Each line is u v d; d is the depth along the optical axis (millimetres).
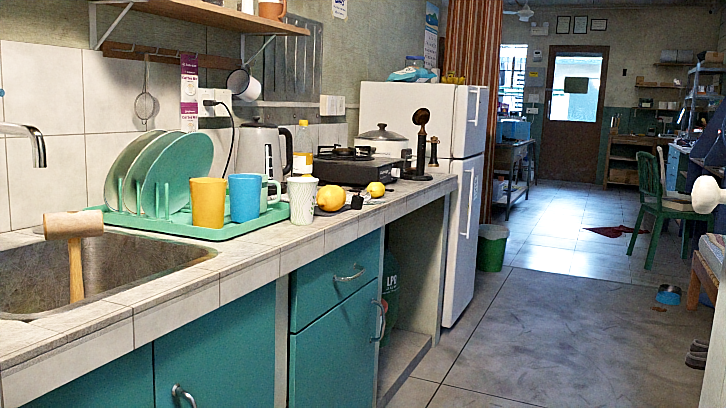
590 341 2748
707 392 816
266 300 1163
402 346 2465
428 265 2563
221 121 1835
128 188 1298
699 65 6580
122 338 792
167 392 909
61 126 1280
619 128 8495
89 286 1223
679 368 2485
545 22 8609
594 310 3182
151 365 869
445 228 2549
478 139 2856
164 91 1569
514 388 2256
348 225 1476
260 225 1308
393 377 2182
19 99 1179
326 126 2500
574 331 2866
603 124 8575
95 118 1365
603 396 2216
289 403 1332
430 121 2628
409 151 2424
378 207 1663
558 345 2687
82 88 1321
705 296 3426
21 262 1081
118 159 1291
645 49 8204
